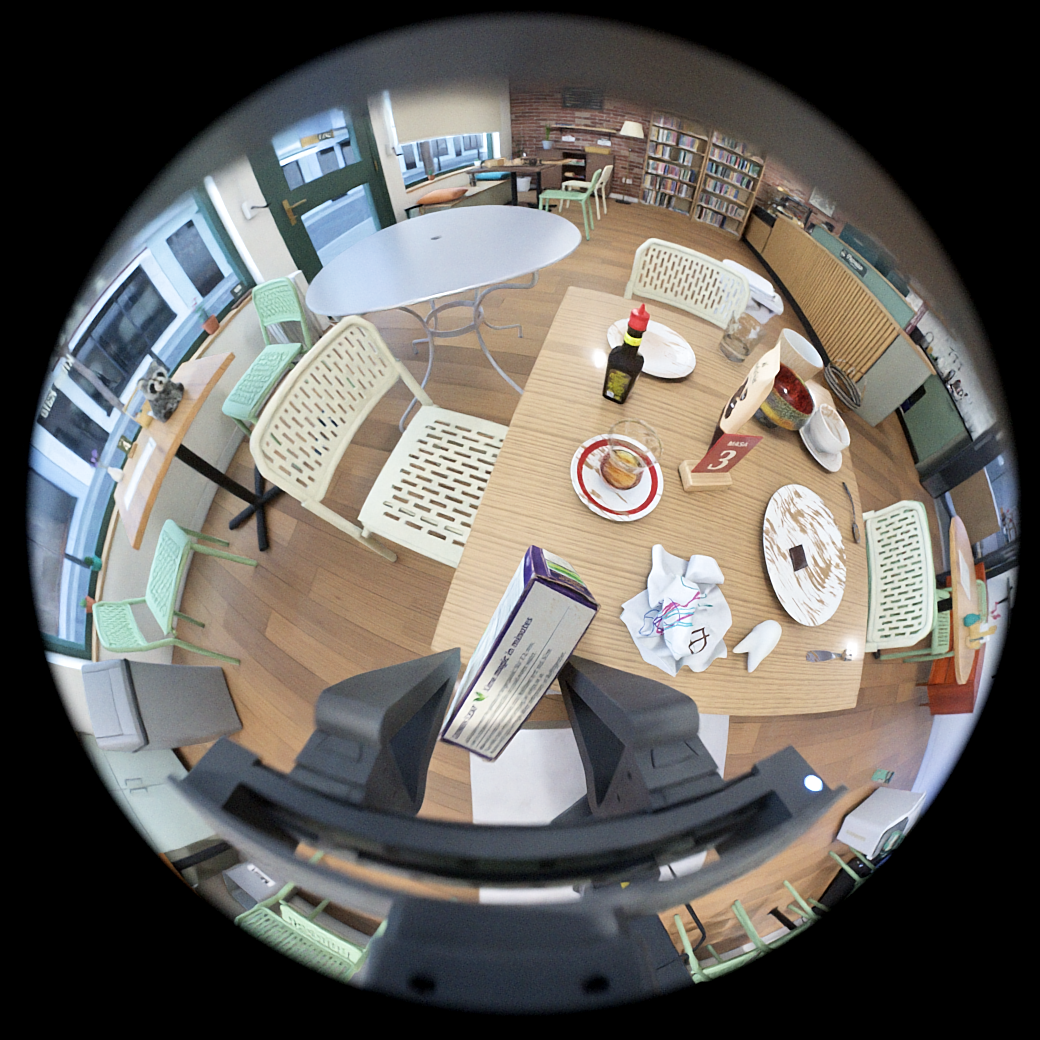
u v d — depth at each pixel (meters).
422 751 0.077
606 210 2.675
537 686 0.099
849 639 0.260
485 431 0.749
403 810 0.054
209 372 0.546
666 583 0.290
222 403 1.135
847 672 0.241
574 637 0.098
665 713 0.058
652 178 2.398
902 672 0.672
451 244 0.668
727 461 0.309
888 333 0.715
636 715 0.059
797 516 0.329
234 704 0.825
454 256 0.625
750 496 0.350
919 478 1.187
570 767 0.386
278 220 0.826
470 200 2.006
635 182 2.689
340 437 0.622
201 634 0.937
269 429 0.435
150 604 0.558
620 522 0.342
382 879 0.548
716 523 0.338
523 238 0.664
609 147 2.186
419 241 0.705
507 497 0.356
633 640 0.295
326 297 0.605
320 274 0.697
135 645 0.358
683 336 0.467
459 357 1.463
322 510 0.586
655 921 0.090
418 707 0.076
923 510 0.314
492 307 1.634
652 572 0.294
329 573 1.076
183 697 0.538
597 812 0.064
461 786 0.788
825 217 1.383
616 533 0.337
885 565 0.469
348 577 1.070
